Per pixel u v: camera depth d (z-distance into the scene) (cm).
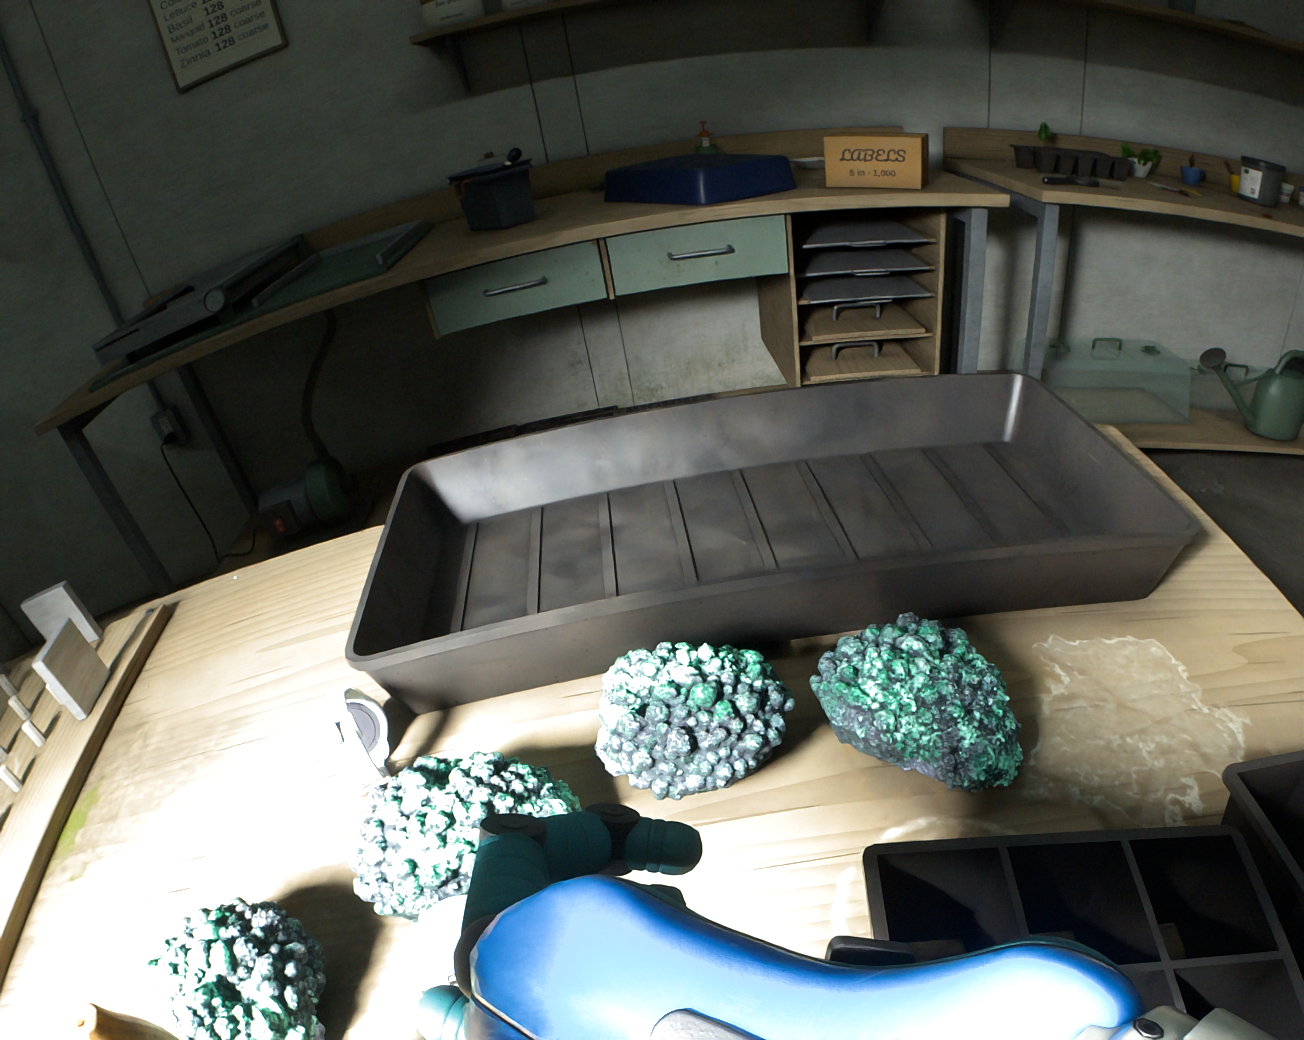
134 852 45.2
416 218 157.0
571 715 46.1
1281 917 33.1
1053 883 32.1
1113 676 43.4
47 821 46.4
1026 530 52.3
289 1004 32.8
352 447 212.1
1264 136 137.9
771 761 42.2
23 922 43.2
